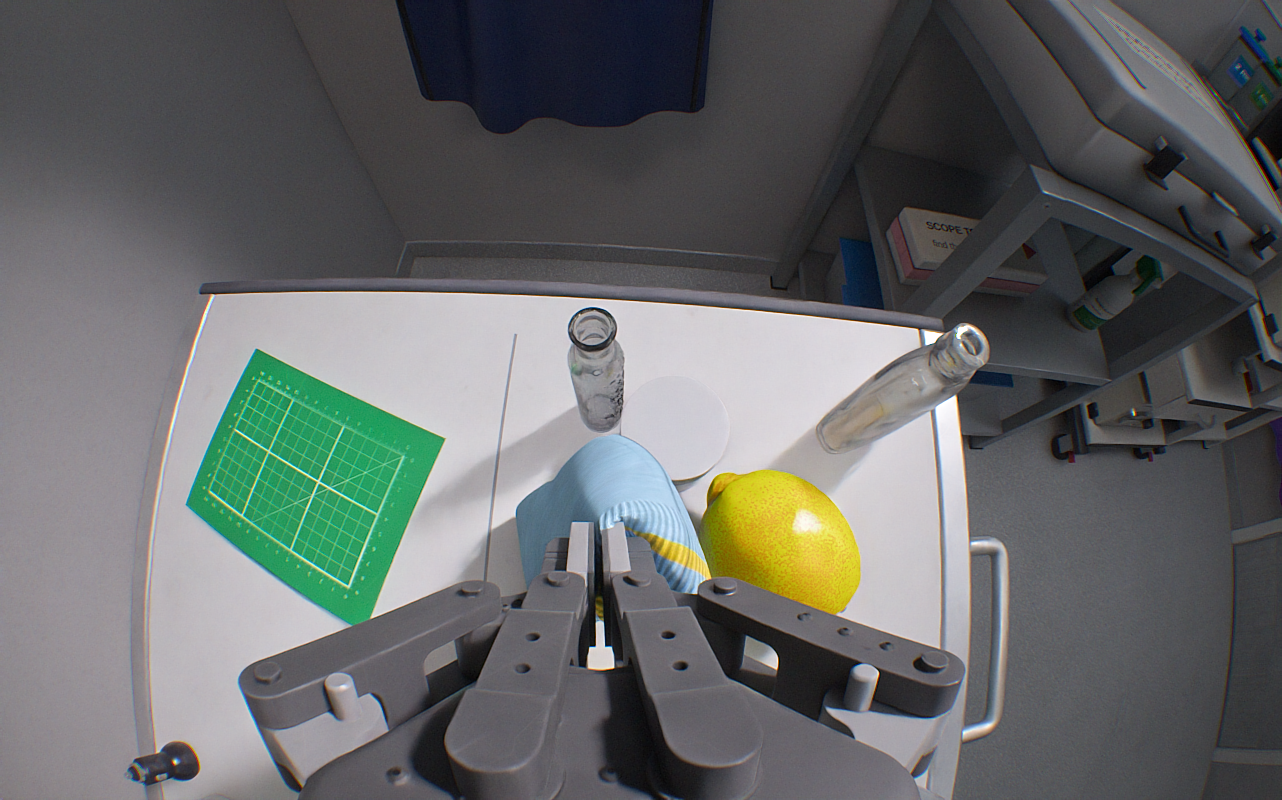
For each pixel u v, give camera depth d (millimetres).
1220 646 912
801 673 84
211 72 427
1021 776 844
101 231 322
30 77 143
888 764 51
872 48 630
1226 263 355
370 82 719
